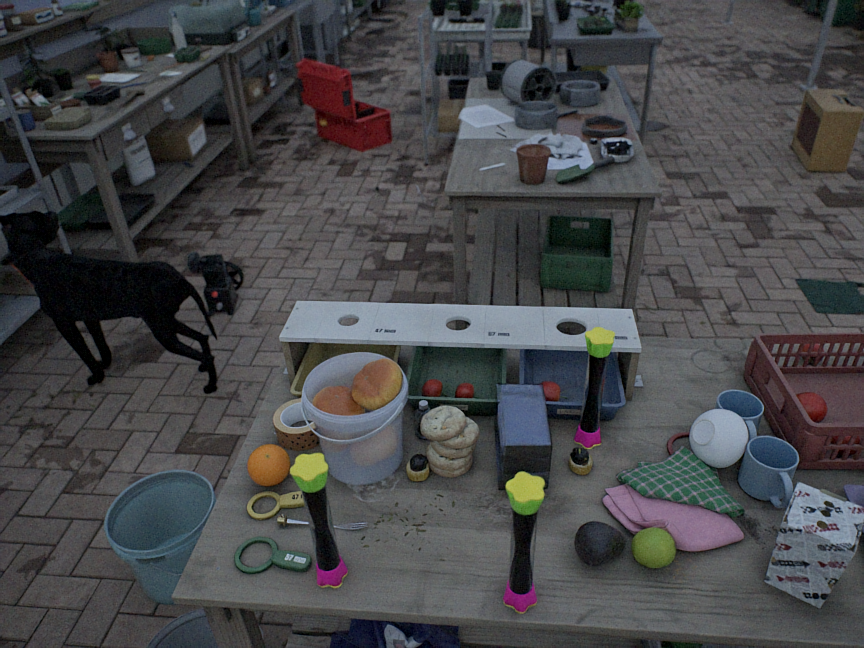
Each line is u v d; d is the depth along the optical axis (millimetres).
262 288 3565
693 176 4596
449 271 3648
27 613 2033
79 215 3761
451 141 5338
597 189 2500
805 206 4155
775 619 1062
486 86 3683
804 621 1058
